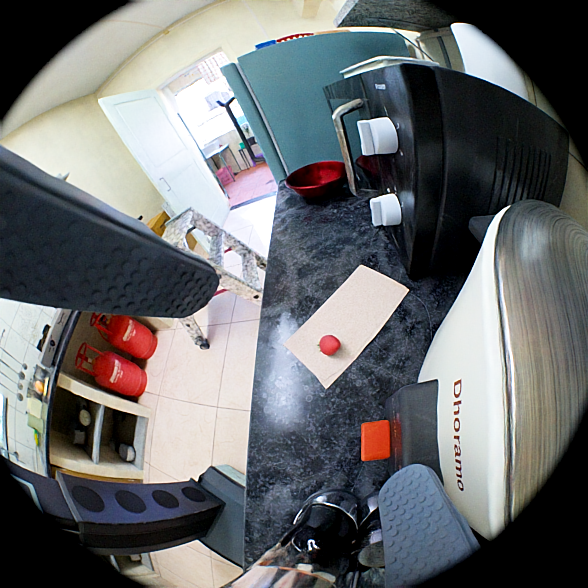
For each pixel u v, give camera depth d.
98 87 0.763
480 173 0.106
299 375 0.229
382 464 0.134
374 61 0.138
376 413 0.171
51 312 0.887
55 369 0.570
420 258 0.210
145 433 1.055
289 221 0.428
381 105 0.126
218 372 1.224
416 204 0.155
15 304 0.529
